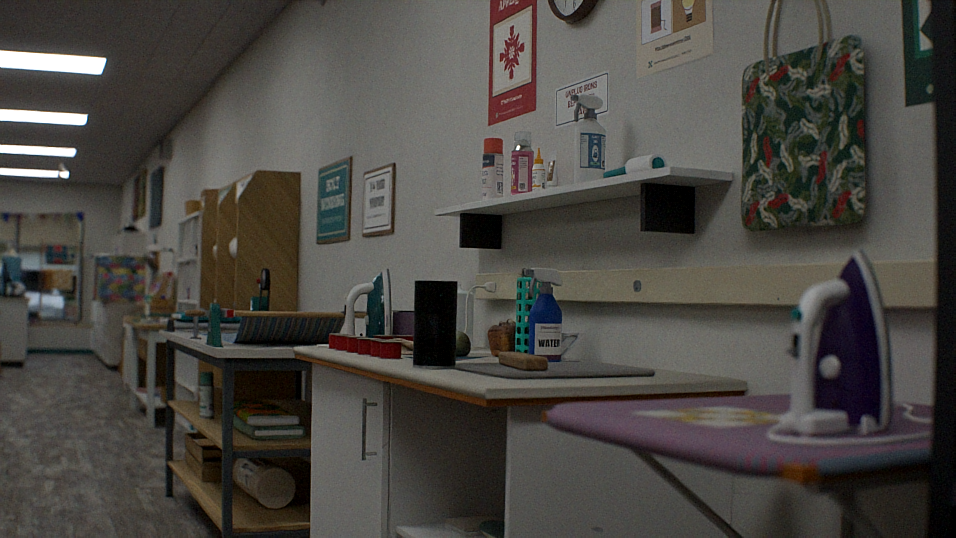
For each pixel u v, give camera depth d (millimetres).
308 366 3758
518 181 2908
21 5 5996
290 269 5588
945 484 1101
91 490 5128
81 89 8661
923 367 1685
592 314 2730
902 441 1202
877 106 1800
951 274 1109
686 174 2141
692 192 2317
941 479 1107
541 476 1967
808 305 1277
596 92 2738
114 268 11462
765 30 2021
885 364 1284
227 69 7881
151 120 10299
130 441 6898
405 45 4136
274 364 3707
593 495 2013
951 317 1107
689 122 2348
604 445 2025
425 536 2444
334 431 2942
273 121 6299
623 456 2043
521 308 2705
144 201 13244
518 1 3188
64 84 8438
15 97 8987
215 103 8327
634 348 2537
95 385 10819
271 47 6446
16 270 15783
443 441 2611
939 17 1125
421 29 3974
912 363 1709
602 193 2528
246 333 3935
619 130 2629
